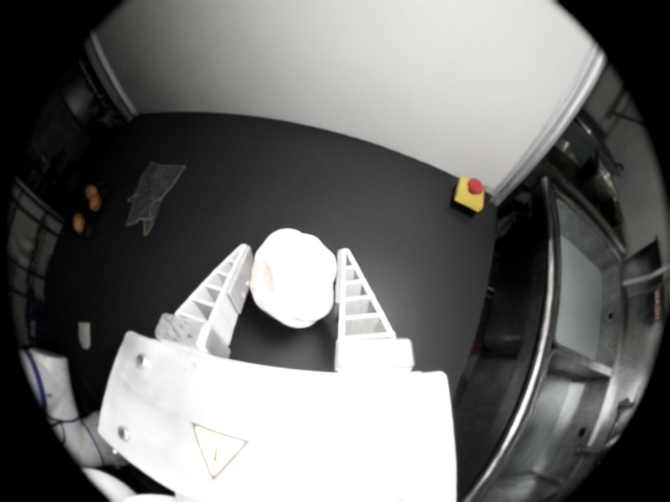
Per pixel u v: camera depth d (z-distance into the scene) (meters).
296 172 0.533
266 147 0.570
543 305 0.325
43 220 0.459
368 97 0.437
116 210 0.524
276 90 0.502
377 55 0.325
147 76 0.486
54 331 0.334
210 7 0.228
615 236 0.338
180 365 0.053
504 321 0.507
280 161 0.548
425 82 0.341
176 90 0.570
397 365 0.068
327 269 0.106
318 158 0.549
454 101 0.348
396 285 0.436
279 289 0.099
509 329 0.467
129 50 0.308
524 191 1.203
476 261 0.450
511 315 0.485
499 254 0.742
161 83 0.533
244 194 0.514
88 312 0.393
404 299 0.426
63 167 1.651
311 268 0.101
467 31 0.192
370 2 0.209
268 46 0.363
